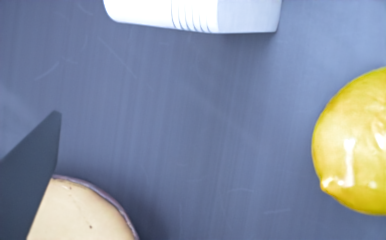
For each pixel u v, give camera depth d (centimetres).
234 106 31.7
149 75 32.6
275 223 32.0
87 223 30.4
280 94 31.1
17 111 34.8
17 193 8.1
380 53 29.6
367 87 25.2
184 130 32.6
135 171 33.5
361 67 30.0
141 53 32.6
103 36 33.0
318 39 30.3
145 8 18.7
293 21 30.5
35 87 34.3
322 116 26.2
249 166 32.0
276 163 31.6
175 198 33.2
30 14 33.8
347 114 24.8
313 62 30.5
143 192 33.6
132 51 32.7
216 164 32.4
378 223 30.7
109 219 30.4
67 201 31.4
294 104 31.0
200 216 33.0
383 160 23.8
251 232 32.4
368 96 24.8
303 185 31.4
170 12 18.5
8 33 34.3
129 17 19.2
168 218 33.4
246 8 22.3
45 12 33.6
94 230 30.1
